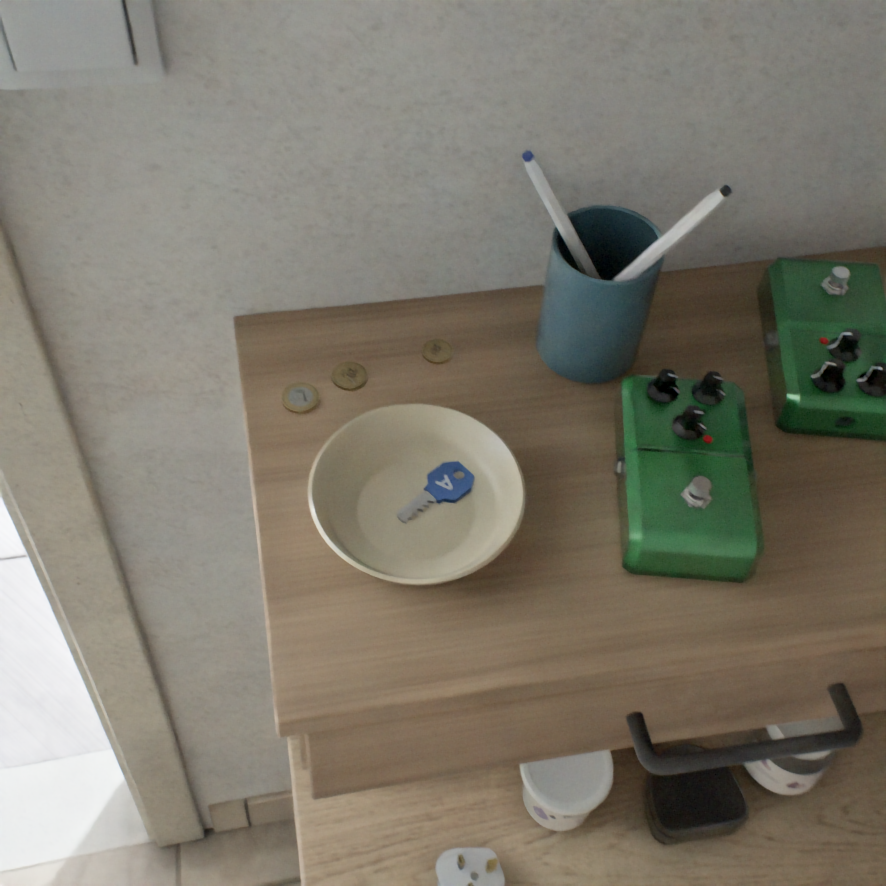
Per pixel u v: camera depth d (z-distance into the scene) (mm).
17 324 701
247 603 1037
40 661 1569
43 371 737
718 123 694
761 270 790
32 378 740
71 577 929
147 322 736
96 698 1124
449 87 636
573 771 960
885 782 1042
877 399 682
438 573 623
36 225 661
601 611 627
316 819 996
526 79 642
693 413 650
